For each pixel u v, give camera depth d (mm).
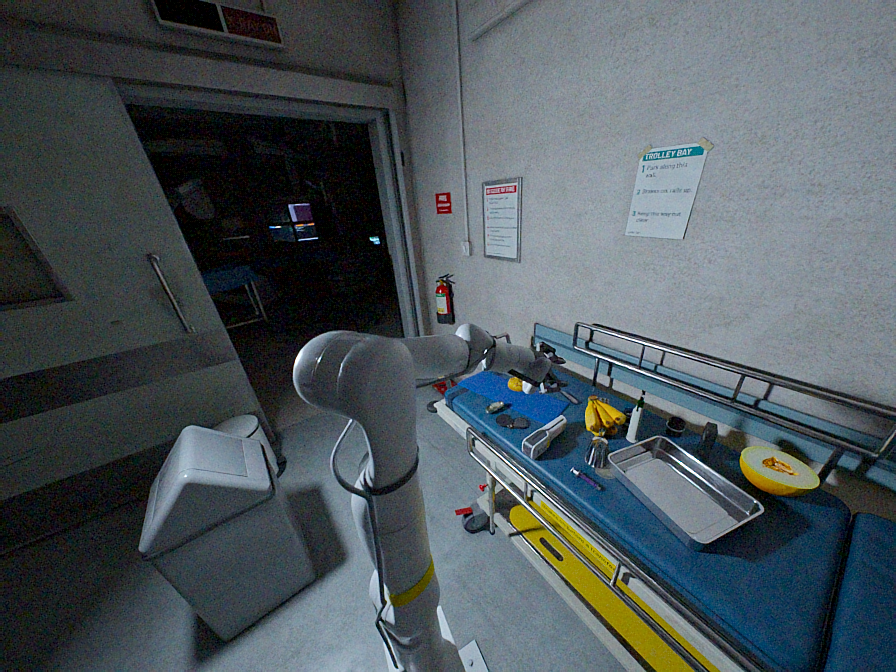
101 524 1745
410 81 2011
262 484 1116
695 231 1035
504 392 1368
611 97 1111
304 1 1662
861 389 845
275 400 2801
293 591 1344
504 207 1685
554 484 939
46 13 1230
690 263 1075
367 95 1881
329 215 6279
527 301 1777
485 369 630
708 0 848
